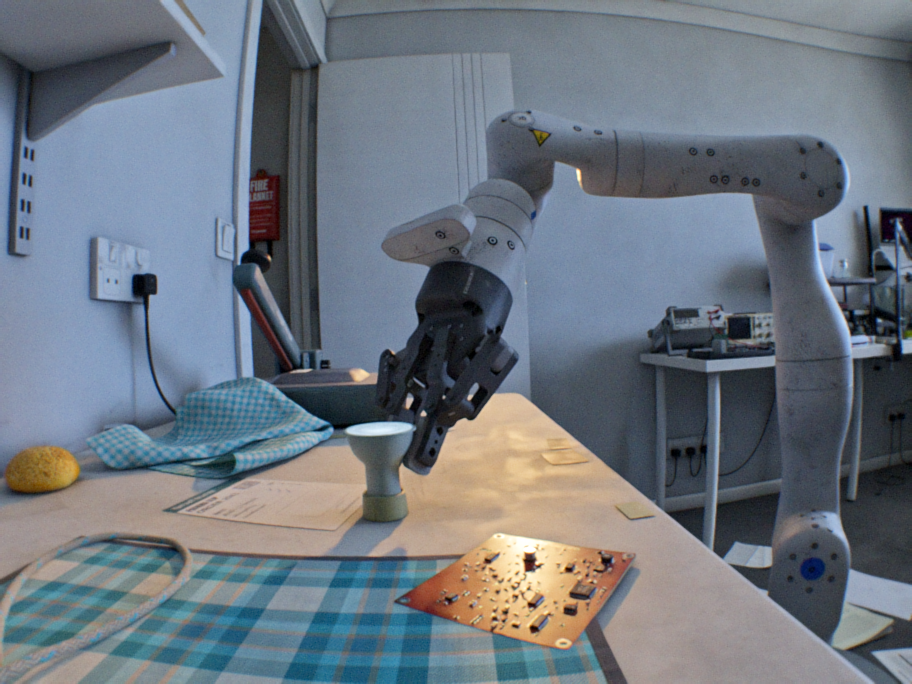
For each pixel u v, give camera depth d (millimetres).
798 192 441
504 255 413
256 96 2103
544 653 170
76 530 283
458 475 446
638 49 2163
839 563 430
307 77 2015
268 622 193
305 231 2026
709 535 1613
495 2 2120
